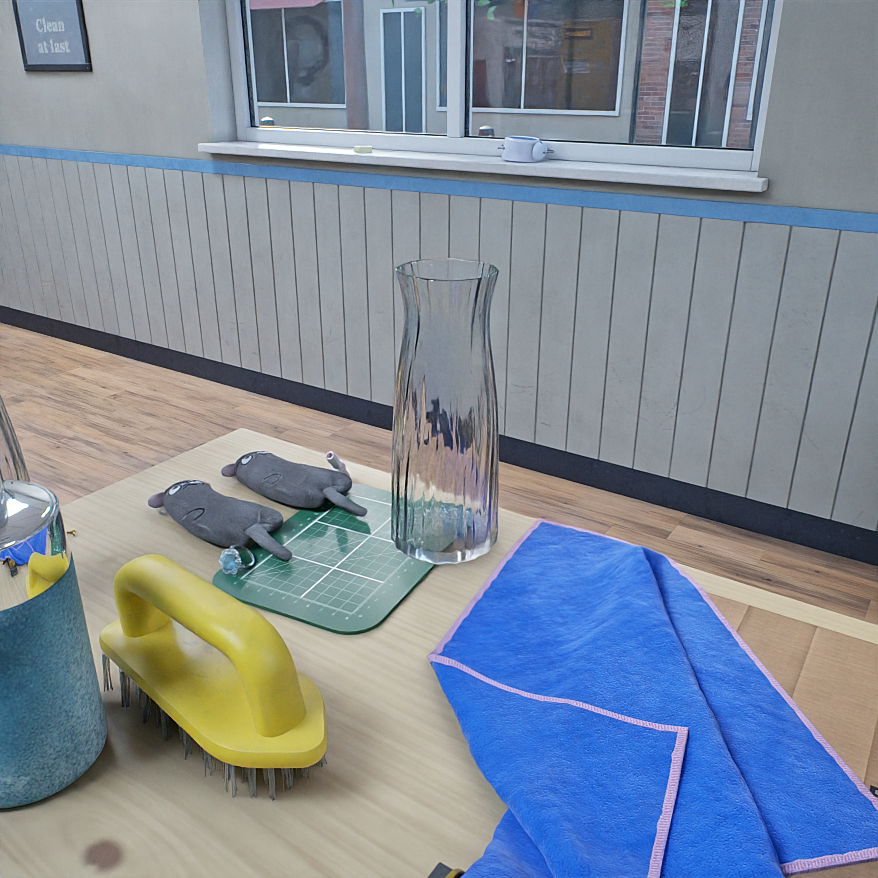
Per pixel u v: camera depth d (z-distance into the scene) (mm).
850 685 473
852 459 2196
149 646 456
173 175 3308
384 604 549
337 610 543
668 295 2329
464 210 2609
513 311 2631
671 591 556
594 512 2526
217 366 3552
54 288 4052
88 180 3623
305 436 3054
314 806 401
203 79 3055
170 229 3428
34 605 369
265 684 388
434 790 410
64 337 4149
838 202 2019
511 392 2738
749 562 2268
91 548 619
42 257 4021
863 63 1897
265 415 3241
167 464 751
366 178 2780
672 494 2531
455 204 2621
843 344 2114
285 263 3122
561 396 2635
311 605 548
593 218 2379
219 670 438
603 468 2639
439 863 354
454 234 2659
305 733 396
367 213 2827
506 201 2516
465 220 2619
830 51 1925
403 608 549
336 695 473
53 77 3534
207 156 3174
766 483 2350
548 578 577
